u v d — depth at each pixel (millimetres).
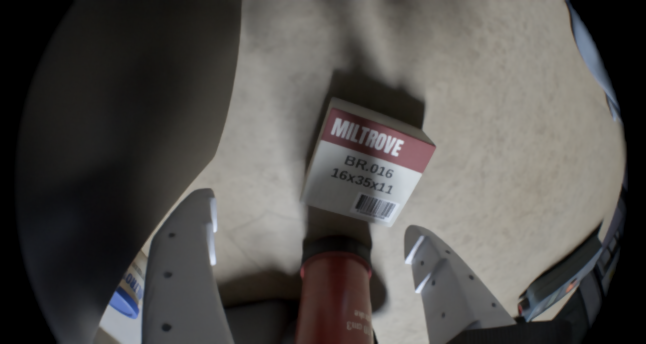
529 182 117
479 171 117
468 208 130
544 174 113
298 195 132
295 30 89
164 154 62
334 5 82
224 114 105
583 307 1345
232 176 129
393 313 194
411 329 214
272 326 156
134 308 144
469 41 83
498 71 88
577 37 50
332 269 123
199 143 88
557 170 110
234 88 104
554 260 160
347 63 96
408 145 92
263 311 171
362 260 133
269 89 104
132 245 55
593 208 122
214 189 134
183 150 75
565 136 96
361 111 95
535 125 98
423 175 121
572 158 103
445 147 112
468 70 91
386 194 104
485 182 120
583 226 135
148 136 51
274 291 182
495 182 119
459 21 79
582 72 67
